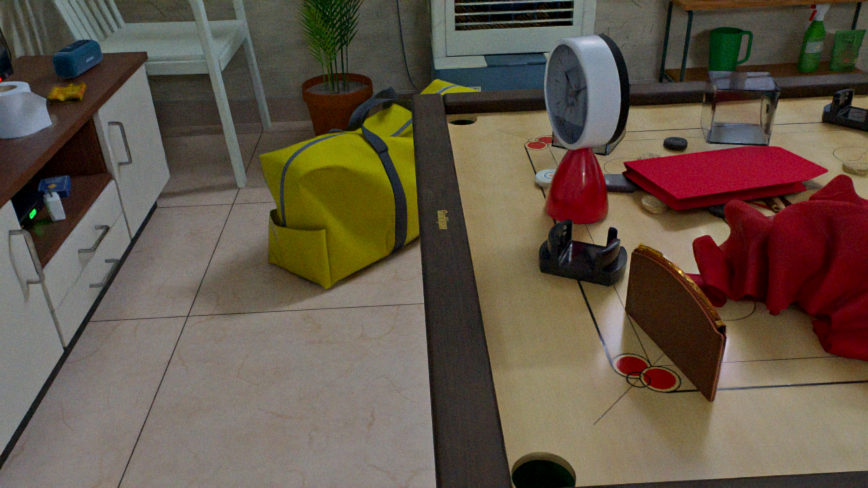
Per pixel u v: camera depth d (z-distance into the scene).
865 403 0.574
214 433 1.501
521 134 1.062
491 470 0.501
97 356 1.727
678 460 0.530
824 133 1.031
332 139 1.928
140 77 2.148
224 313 1.861
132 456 1.455
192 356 1.717
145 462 1.440
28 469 1.435
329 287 1.932
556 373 0.614
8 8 2.226
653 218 0.837
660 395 0.588
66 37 2.593
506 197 0.892
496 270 0.752
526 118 1.115
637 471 0.522
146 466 1.431
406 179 2.003
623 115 0.746
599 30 2.895
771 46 2.963
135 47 2.413
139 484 1.393
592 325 0.669
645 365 0.619
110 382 1.647
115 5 2.638
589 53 0.735
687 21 2.896
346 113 2.615
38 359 1.496
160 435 1.501
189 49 2.376
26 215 1.651
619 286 0.721
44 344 1.522
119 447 1.476
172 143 2.837
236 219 2.291
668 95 1.142
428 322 0.650
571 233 0.764
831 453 0.532
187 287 1.968
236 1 2.674
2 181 1.419
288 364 1.681
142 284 1.987
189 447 1.470
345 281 1.971
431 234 0.781
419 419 1.518
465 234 0.781
